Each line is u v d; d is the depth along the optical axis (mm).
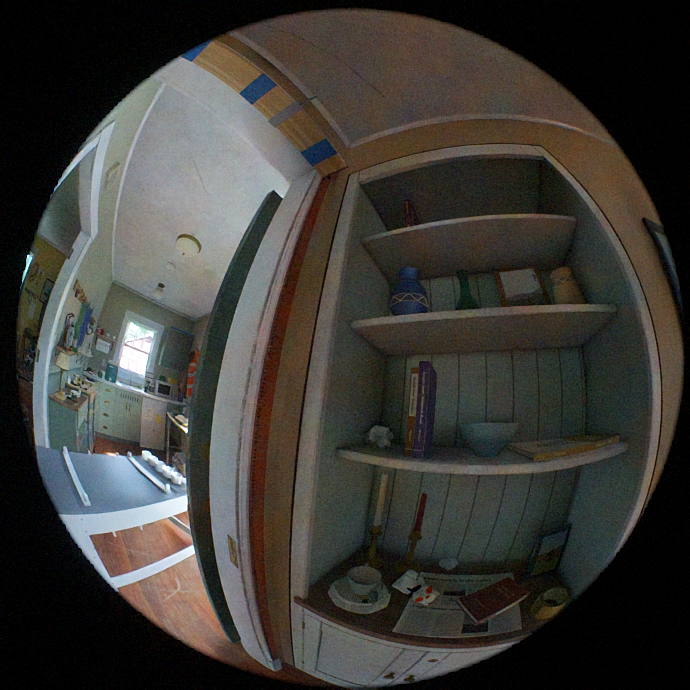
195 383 459
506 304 443
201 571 277
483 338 492
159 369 2833
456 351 618
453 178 546
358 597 255
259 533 289
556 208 362
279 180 995
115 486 437
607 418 218
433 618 160
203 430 446
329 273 489
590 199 169
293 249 447
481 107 365
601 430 234
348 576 299
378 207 760
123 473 600
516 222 398
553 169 246
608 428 204
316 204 506
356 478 539
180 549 662
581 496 224
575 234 308
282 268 424
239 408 346
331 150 414
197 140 572
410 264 696
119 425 1662
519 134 304
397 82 370
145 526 640
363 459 425
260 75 152
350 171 638
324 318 451
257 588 224
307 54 218
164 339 2932
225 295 532
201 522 358
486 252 550
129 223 1002
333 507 435
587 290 323
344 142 719
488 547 359
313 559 341
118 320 2072
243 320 424
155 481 754
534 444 356
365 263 647
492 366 562
